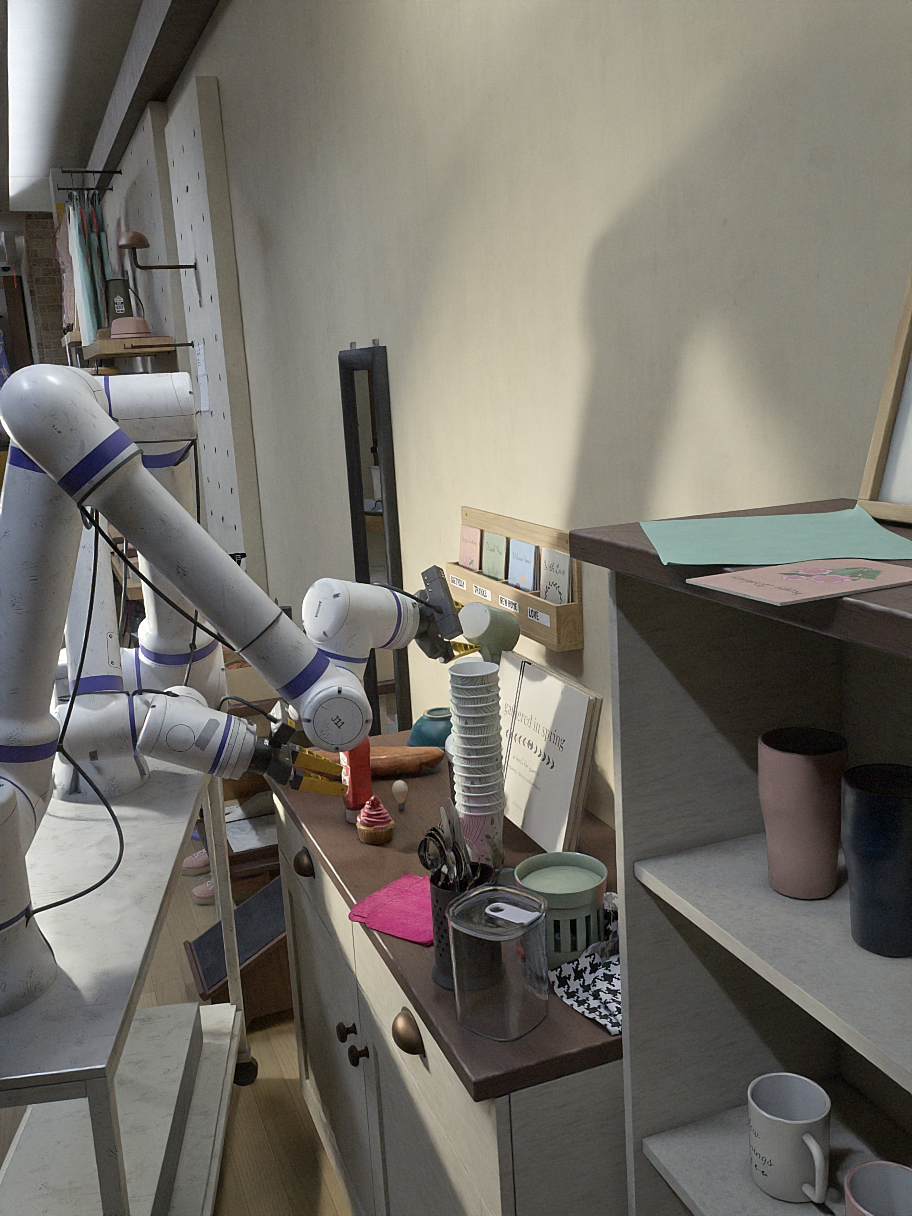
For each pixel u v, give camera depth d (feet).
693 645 4.028
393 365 8.972
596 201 5.659
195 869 12.940
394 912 5.459
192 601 5.139
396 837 6.406
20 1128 7.627
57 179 28.109
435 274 7.856
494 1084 4.239
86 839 6.836
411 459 8.858
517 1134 4.317
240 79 12.661
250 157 12.717
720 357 4.845
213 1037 8.512
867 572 2.777
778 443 4.551
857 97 3.917
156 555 5.034
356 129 9.066
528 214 6.387
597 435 5.959
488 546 7.412
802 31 4.132
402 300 8.569
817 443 4.330
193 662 7.437
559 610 6.334
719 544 3.345
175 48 14.876
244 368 14.523
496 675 5.680
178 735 5.755
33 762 5.502
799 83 4.179
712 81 4.661
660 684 4.007
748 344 4.652
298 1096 8.919
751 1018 4.436
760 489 4.700
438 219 7.671
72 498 4.979
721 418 4.894
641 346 5.433
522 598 6.738
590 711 5.418
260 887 12.293
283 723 5.807
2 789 5.068
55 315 30.339
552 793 5.633
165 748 5.761
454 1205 5.061
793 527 3.579
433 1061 4.986
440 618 5.943
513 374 6.854
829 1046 4.614
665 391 5.285
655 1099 4.331
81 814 7.239
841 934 3.519
